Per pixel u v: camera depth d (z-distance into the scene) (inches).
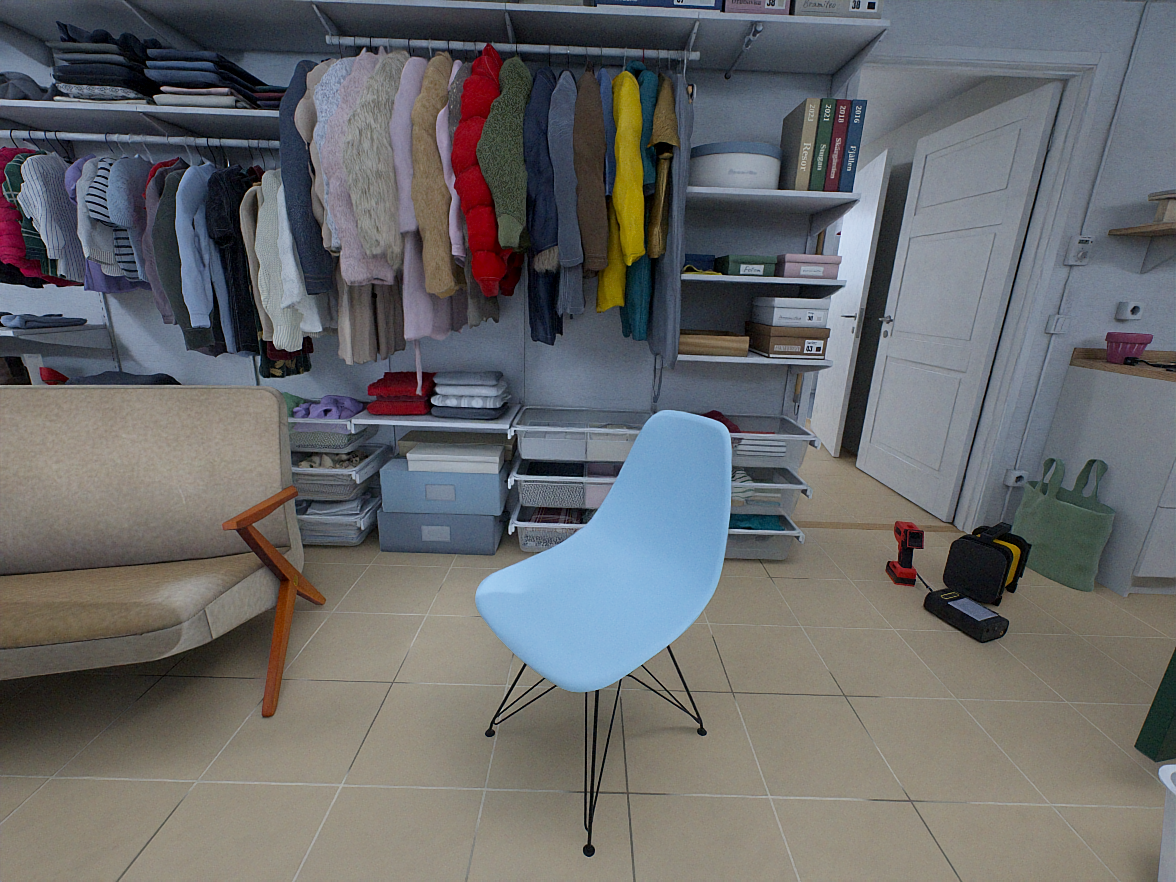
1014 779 51.13
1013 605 80.78
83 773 48.15
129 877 40.04
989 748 54.59
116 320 92.99
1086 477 90.34
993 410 99.42
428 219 65.53
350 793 47.24
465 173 62.38
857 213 150.73
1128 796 49.80
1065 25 80.45
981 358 100.97
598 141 64.55
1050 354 94.06
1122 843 45.39
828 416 161.51
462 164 62.12
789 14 68.70
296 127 64.44
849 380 145.53
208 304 71.23
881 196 132.23
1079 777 51.62
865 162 157.68
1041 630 74.80
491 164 61.24
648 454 54.80
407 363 95.19
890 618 76.29
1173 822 38.95
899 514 113.60
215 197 68.30
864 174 147.38
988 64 82.41
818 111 70.90
